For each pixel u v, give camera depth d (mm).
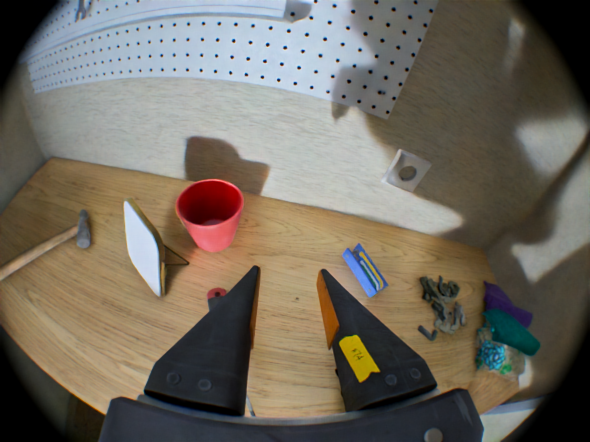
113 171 425
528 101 195
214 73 261
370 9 172
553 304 240
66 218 304
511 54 152
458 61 204
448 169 359
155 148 396
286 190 461
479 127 274
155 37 205
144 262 258
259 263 364
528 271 356
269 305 318
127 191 396
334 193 453
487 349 272
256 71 258
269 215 441
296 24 202
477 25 146
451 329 329
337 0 170
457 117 275
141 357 213
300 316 316
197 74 261
